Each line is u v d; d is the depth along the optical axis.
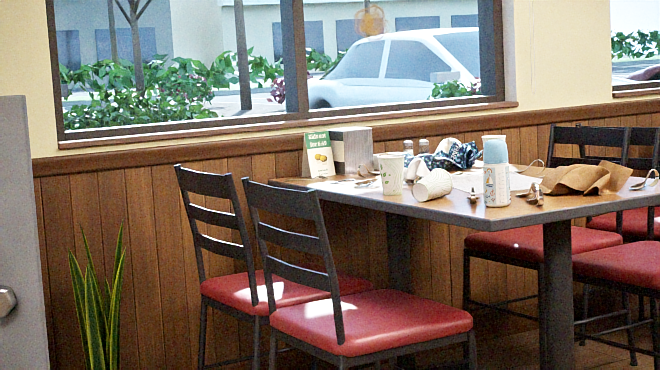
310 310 2.792
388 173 2.995
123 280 3.403
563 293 2.864
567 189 2.848
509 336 4.191
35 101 3.225
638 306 4.304
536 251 3.472
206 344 3.565
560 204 2.682
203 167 3.507
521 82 4.139
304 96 3.756
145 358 3.462
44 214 3.261
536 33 4.155
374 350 2.543
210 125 3.588
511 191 2.959
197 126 3.565
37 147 3.239
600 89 4.343
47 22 3.292
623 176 2.822
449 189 2.909
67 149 3.285
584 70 4.293
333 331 2.585
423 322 2.630
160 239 3.454
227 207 3.562
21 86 3.200
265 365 3.678
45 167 3.242
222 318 3.586
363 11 3.897
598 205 2.678
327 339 2.560
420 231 3.956
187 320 3.526
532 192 2.918
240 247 2.960
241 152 3.561
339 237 3.786
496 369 3.779
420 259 3.966
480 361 3.884
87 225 3.331
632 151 4.453
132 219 3.401
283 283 3.130
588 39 4.290
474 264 4.093
